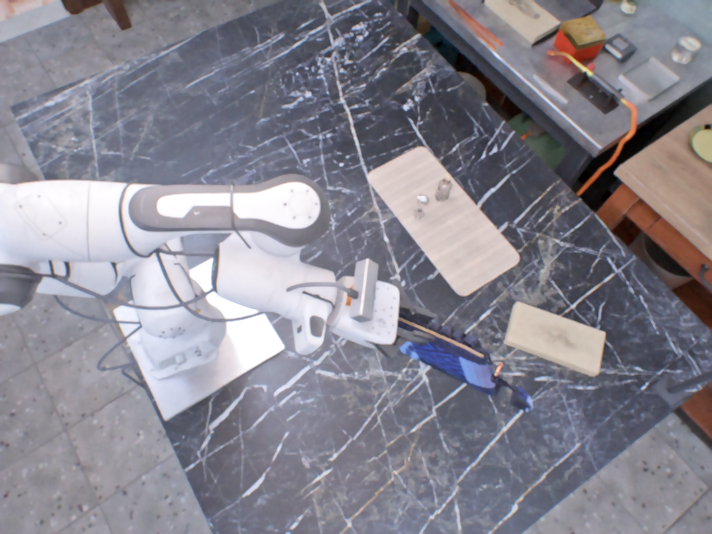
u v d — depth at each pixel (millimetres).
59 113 1659
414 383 1312
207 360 1301
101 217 678
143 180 1557
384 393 1299
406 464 1227
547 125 1703
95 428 1959
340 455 1232
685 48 1647
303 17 1885
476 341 839
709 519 1885
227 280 740
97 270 893
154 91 1711
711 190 1469
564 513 1877
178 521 1831
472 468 1228
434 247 1480
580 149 1631
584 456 1247
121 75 1737
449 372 944
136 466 1905
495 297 1422
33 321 2136
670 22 1766
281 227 697
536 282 1445
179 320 978
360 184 1573
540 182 1594
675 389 1282
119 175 1563
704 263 1481
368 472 1217
